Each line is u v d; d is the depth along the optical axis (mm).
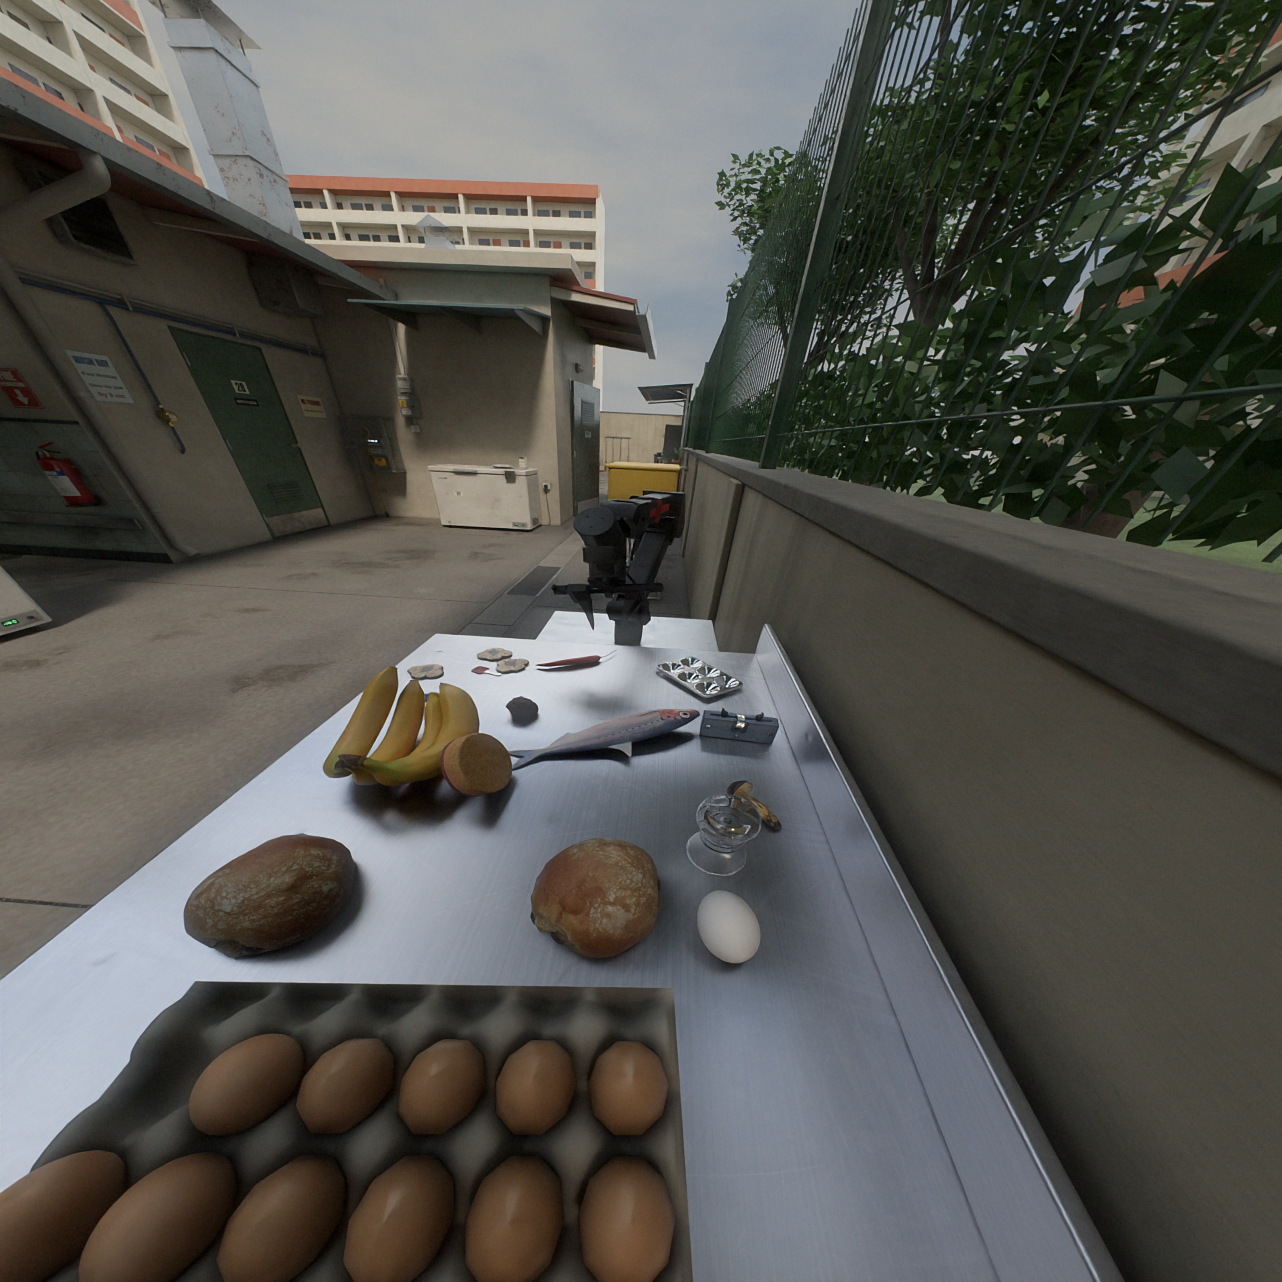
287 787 455
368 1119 221
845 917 355
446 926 334
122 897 343
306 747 513
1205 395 262
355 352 4754
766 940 336
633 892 317
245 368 3960
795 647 727
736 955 300
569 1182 204
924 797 362
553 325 4564
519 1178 192
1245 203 563
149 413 3277
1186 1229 175
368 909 343
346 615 2728
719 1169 228
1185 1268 174
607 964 315
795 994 303
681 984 306
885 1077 265
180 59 3147
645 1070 223
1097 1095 212
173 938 318
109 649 2191
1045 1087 237
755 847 413
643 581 892
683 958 321
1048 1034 238
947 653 354
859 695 491
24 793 1339
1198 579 259
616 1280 172
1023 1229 192
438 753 442
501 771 460
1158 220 301
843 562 575
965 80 5662
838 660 556
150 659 2119
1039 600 260
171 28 3062
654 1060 233
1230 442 584
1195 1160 175
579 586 674
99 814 1281
